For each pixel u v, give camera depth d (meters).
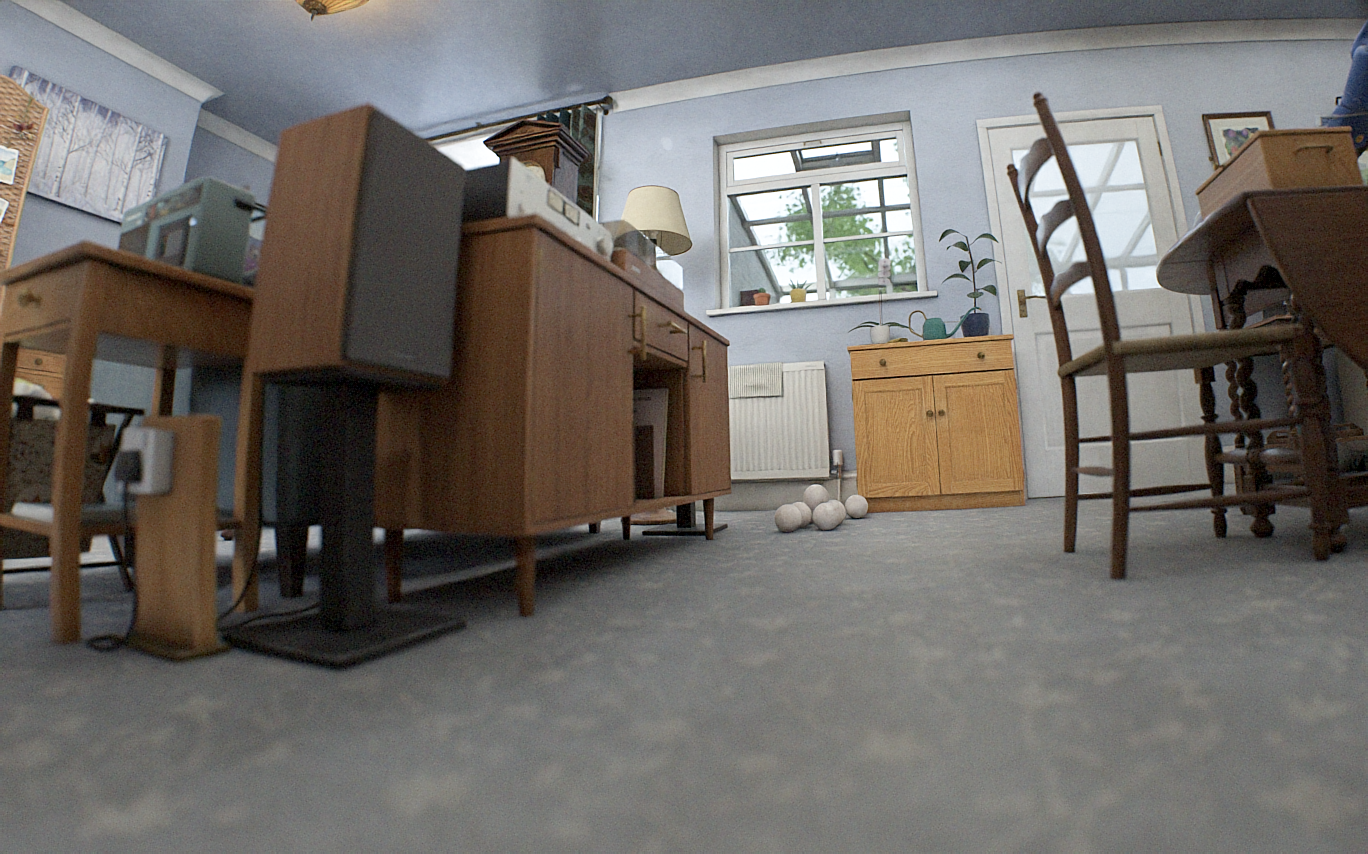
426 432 1.035
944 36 3.361
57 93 2.322
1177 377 2.944
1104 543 1.497
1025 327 3.143
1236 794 0.355
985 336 2.804
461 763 0.477
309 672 0.668
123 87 2.700
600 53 3.404
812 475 3.146
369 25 2.941
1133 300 3.047
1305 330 1.045
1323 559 0.978
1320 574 0.895
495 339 1.035
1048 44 3.340
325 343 0.779
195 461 0.712
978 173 3.326
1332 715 0.431
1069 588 1.056
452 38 3.141
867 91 3.543
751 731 0.559
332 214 0.816
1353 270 1.025
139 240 0.953
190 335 0.879
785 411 3.232
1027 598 1.015
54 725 0.408
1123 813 0.363
